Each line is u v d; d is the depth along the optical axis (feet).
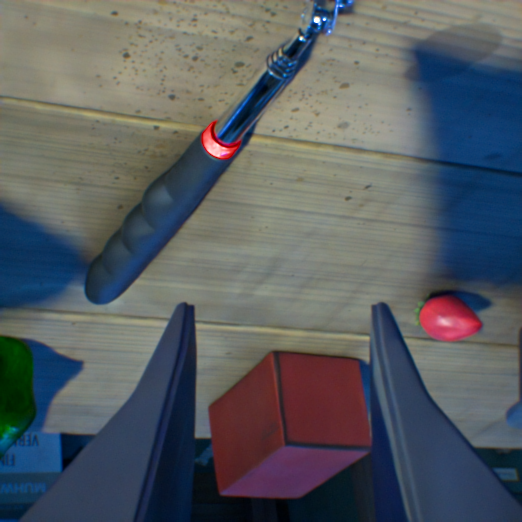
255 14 1.174
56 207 1.459
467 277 1.773
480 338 1.990
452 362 2.069
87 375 1.932
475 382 2.170
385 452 0.615
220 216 1.525
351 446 1.905
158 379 0.620
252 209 1.519
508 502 0.532
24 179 1.394
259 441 1.926
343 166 1.451
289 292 1.748
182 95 1.280
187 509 0.667
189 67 1.238
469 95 1.344
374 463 0.670
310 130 1.369
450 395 2.216
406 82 1.307
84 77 1.232
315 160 1.432
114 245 1.487
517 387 2.220
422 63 1.279
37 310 1.711
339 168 1.455
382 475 0.632
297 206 1.525
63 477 0.554
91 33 1.171
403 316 1.873
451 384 2.165
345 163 1.446
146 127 1.329
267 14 1.177
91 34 1.172
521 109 1.382
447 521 0.522
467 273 1.761
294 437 1.864
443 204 1.565
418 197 1.541
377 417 0.647
